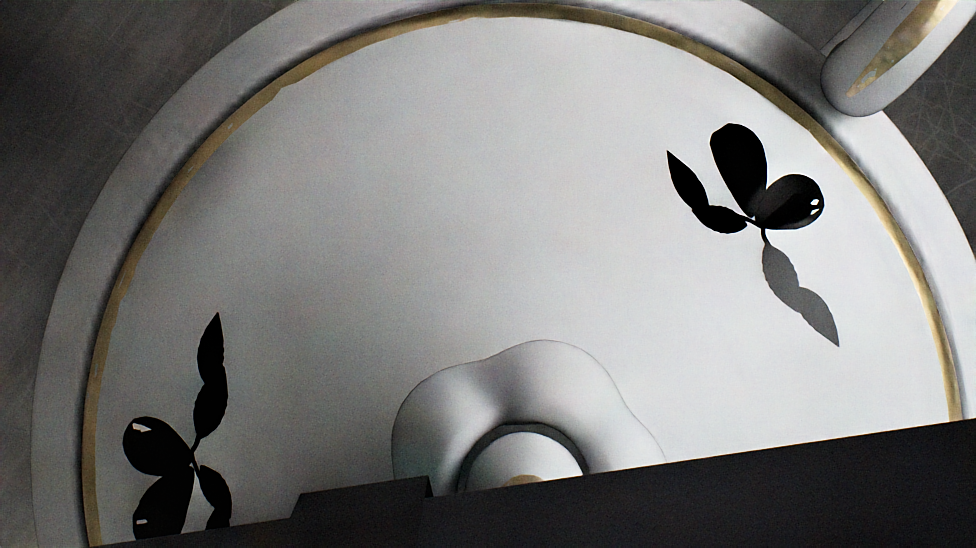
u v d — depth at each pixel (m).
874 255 0.193
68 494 0.200
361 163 0.191
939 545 0.079
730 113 0.195
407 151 0.191
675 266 0.184
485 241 0.183
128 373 0.193
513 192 0.187
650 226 0.186
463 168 0.189
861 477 0.090
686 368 0.179
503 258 0.182
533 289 0.180
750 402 0.181
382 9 0.208
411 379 0.178
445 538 0.090
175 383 0.190
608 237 0.184
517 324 0.178
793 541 0.082
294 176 0.193
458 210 0.186
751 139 0.193
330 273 0.186
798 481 0.091
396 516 0.091
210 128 0.205
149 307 0.194
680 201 0.188
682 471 0.096
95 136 0.296
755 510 0.087
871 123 0.208
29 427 0.289
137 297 0.196
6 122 0.297
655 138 0.191
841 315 0.188
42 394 0.207
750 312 0.185
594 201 0.187
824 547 0.081
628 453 0.151
